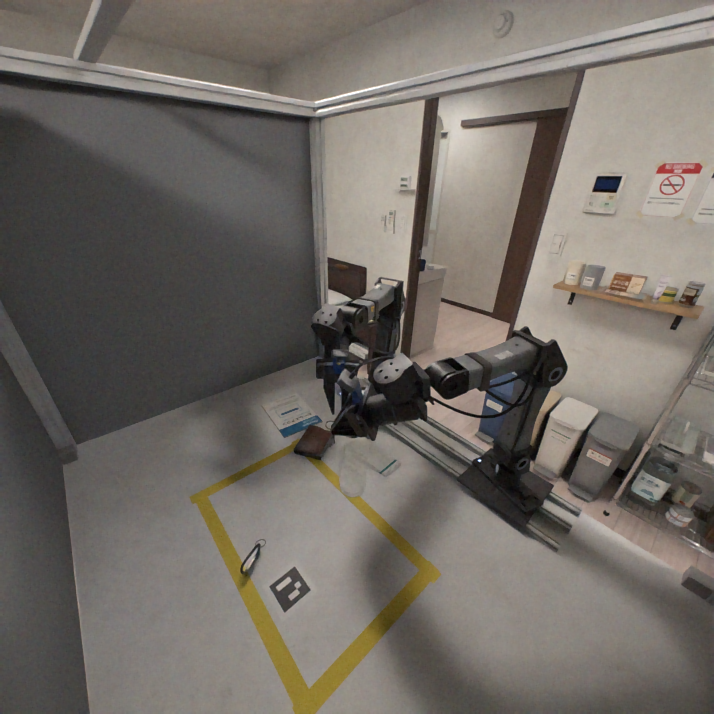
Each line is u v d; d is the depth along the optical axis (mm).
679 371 1548
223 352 1258
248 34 2359
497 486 888
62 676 486
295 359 1507
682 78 1276
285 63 2914
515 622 643
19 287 825
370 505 868
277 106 1021
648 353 1615
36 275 837
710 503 1613
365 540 784
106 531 794
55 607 553
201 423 1146
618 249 1579
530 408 740
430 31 1918
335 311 752
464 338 3520
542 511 838
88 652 593
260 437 1089
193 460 996
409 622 640
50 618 520
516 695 551
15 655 396
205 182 1006
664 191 1404
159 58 2606
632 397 1722
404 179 2319
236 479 936
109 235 903
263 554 751
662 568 737
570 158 1611
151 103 858
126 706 533
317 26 2216
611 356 1736
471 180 3759
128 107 832
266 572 717
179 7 1997
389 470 968
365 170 2603
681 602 678
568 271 1677
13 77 699
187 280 1077
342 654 595
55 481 837
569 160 1616
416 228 2422
